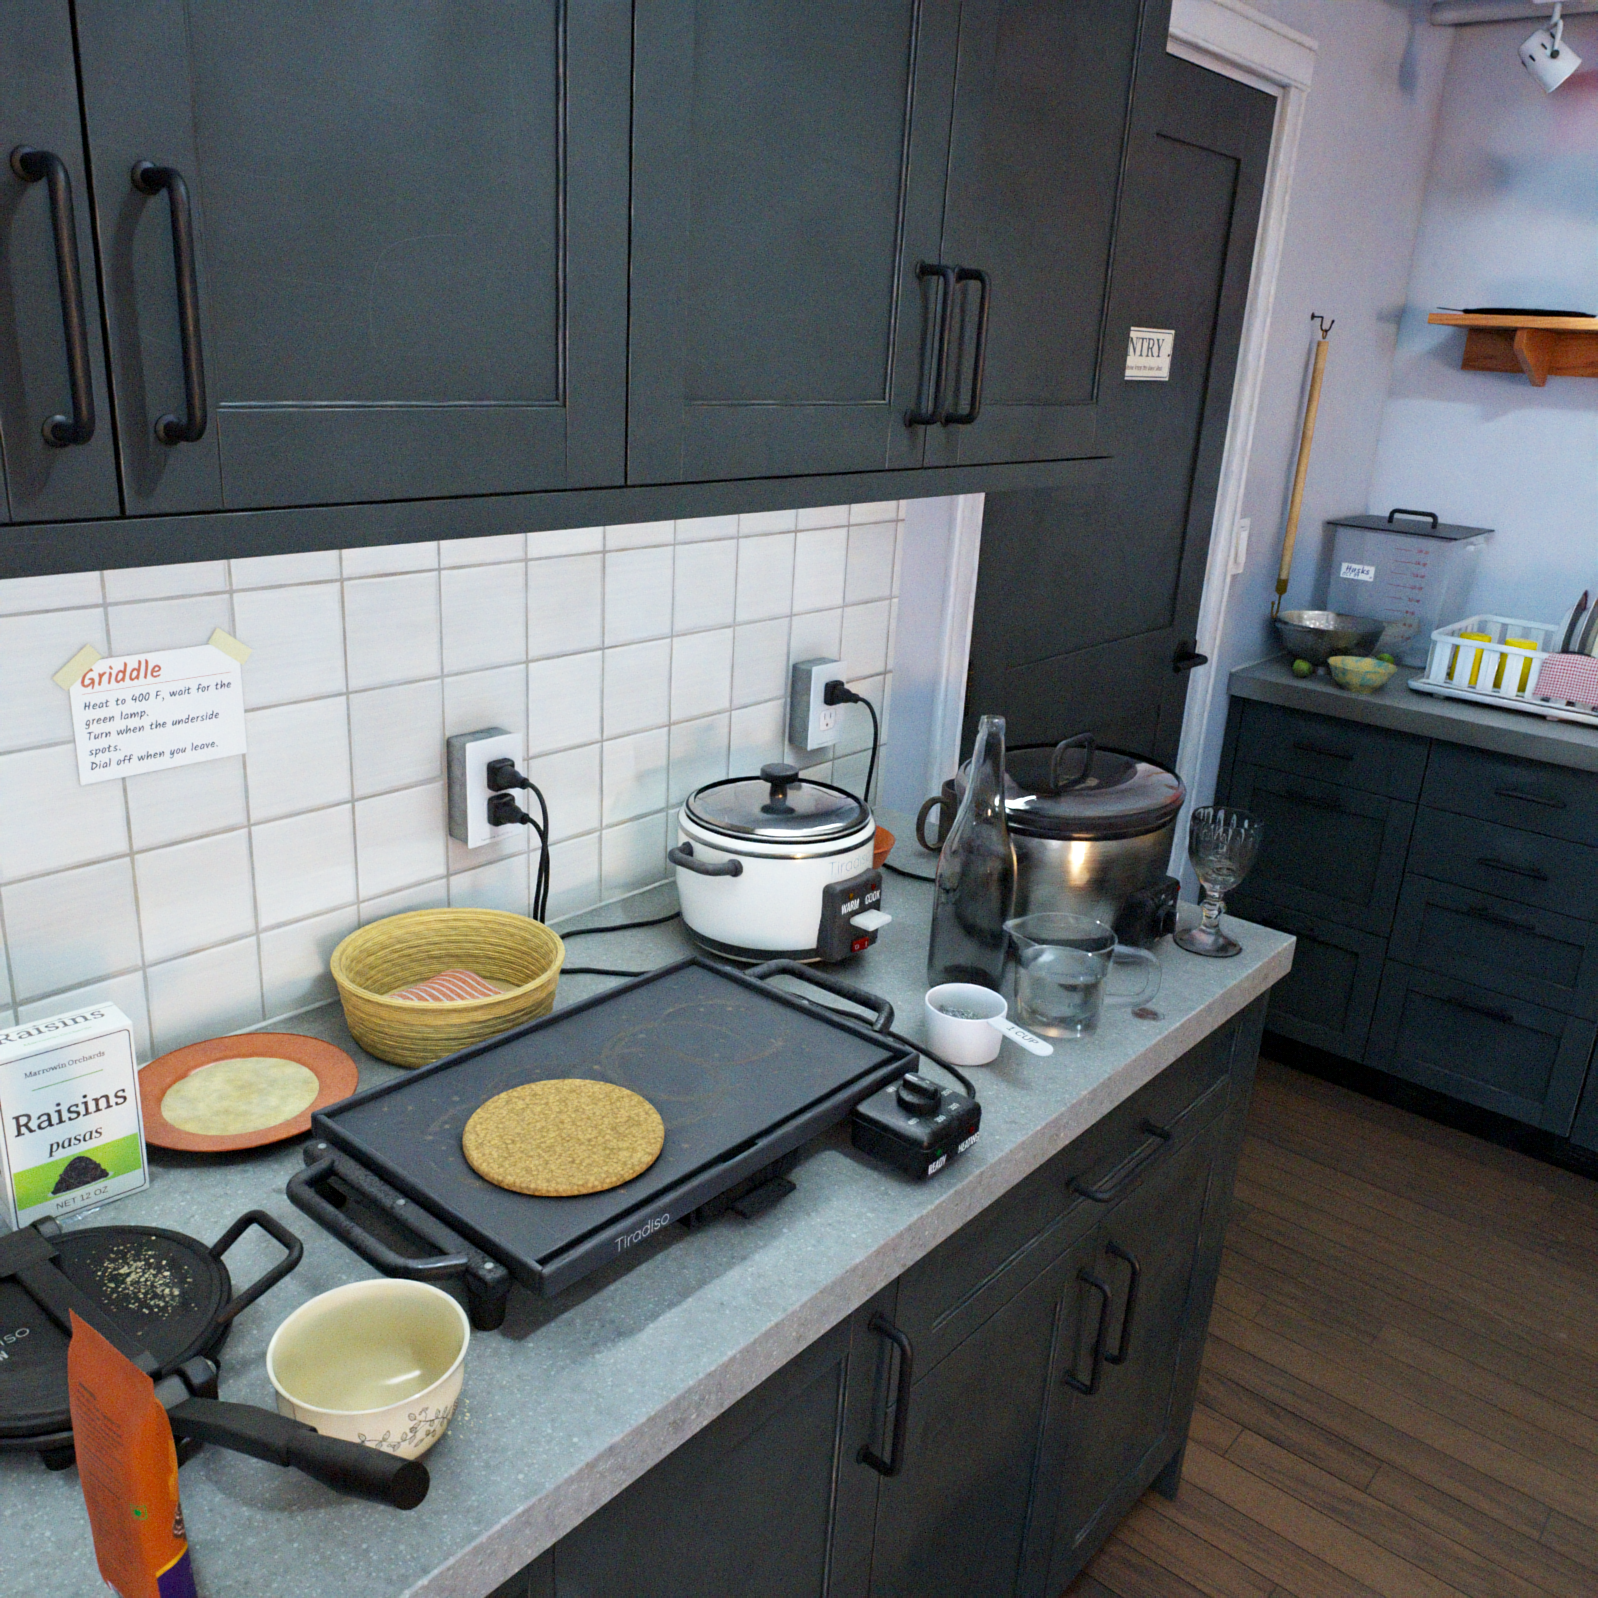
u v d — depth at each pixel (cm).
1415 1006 297.6
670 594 165.6
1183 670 271.8
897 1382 122.8
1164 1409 189.7
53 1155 104.9
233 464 87.7
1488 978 285.8
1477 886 283.3
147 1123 116.9
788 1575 117.8
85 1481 70.2
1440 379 329.0
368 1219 109.1
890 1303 118.0
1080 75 148.9
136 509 83.8
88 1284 94.8
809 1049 128.2
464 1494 84.3
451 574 140.9
